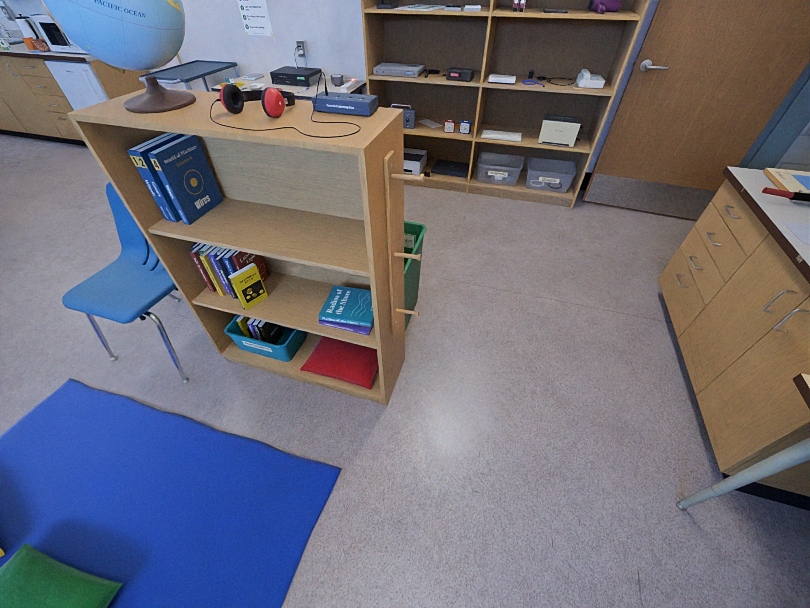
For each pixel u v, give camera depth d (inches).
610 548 48.78
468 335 76.57
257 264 59.90
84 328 78.52
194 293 59.38
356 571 47.07
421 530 50.42
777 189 53.67
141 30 32.59
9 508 52.51
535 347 74.12
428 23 105.05
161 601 44.80
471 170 118.10
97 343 75.41
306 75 112.78
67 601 41.45
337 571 47.08
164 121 36.09
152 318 59.52
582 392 66.37
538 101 110.24
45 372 70.13
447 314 81.13
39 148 154.65
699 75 87.41
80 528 50.62
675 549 48.67
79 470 56.37
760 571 46.88
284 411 63.84
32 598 41.21
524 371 69.81
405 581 46.29
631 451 58.38
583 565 47.43
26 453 58.38
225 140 48.09
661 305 82.93
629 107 96.84
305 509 52.11
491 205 117.04
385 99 123.00
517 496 53.56
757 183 59.60
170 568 47.23
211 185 51.85
